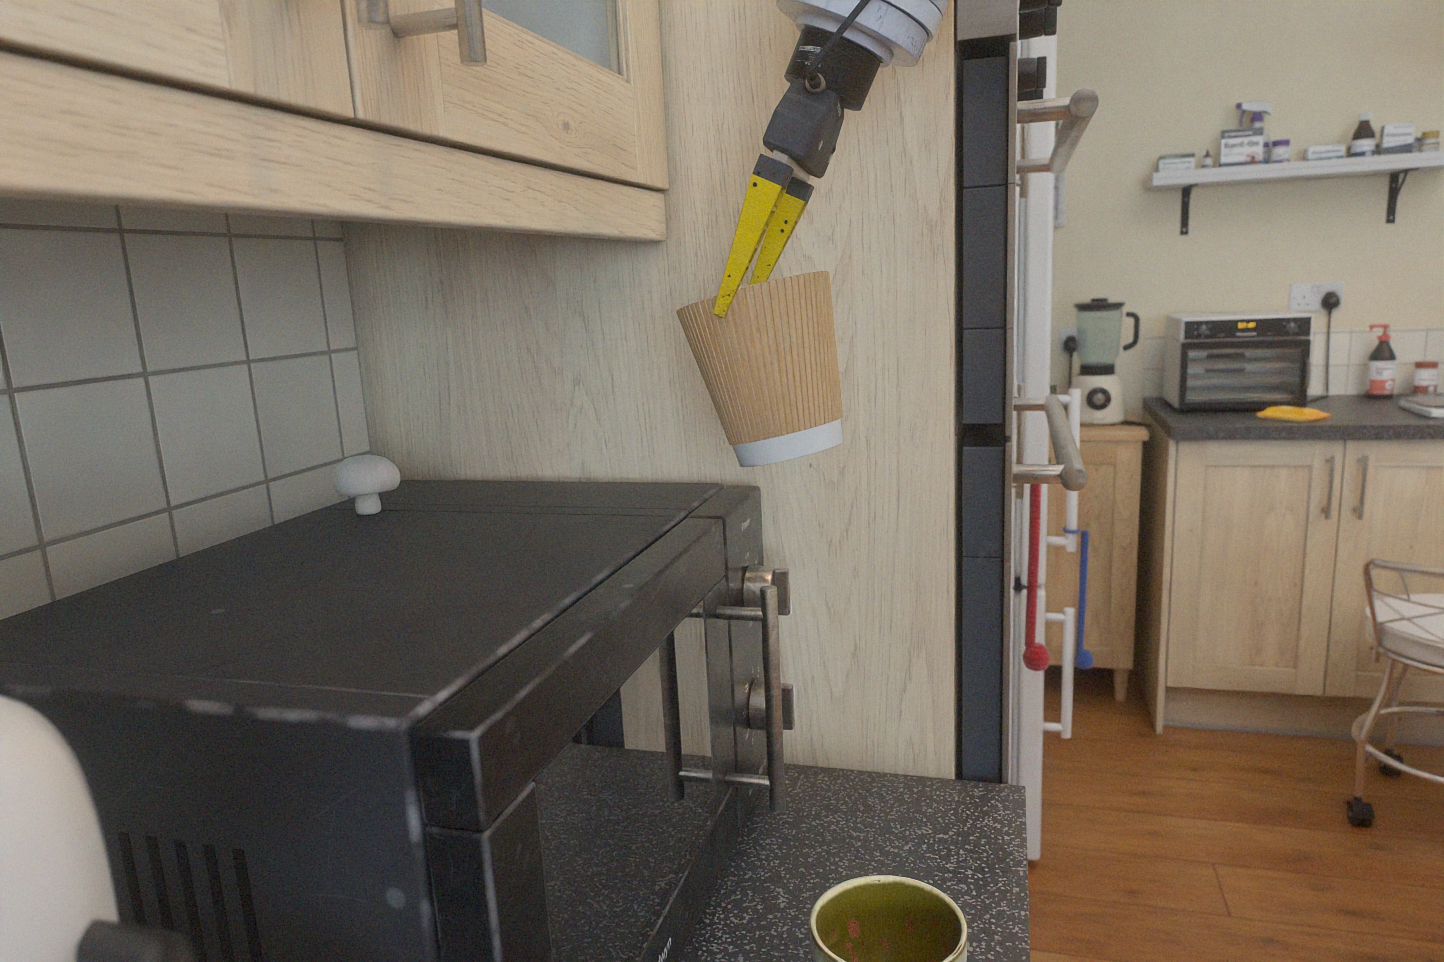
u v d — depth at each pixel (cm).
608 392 85.9
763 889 70.5
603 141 67.1
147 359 69.6
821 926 56.8
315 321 86.4
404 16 43.8
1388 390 284.7
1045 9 84.1
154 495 70.3
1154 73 295.6
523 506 76.1
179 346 72.3
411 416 92.0
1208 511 264.5
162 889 44.1
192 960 21.8
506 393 88.7
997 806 79.8
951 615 81.5
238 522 78.0
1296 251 295.2
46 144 28.9
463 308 88.1
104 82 30.7
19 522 60.7
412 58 45.6
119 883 44.8
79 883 22.5
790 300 59.4
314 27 39.2
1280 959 188.5
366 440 93.4
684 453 85.1
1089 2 296.3
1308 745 269.8
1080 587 204.8
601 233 68.2
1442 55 274.9
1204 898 207.6
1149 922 200.9
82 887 22.6
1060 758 269.5
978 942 63.8
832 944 58.0
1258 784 251.2
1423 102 278.4
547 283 85.3
